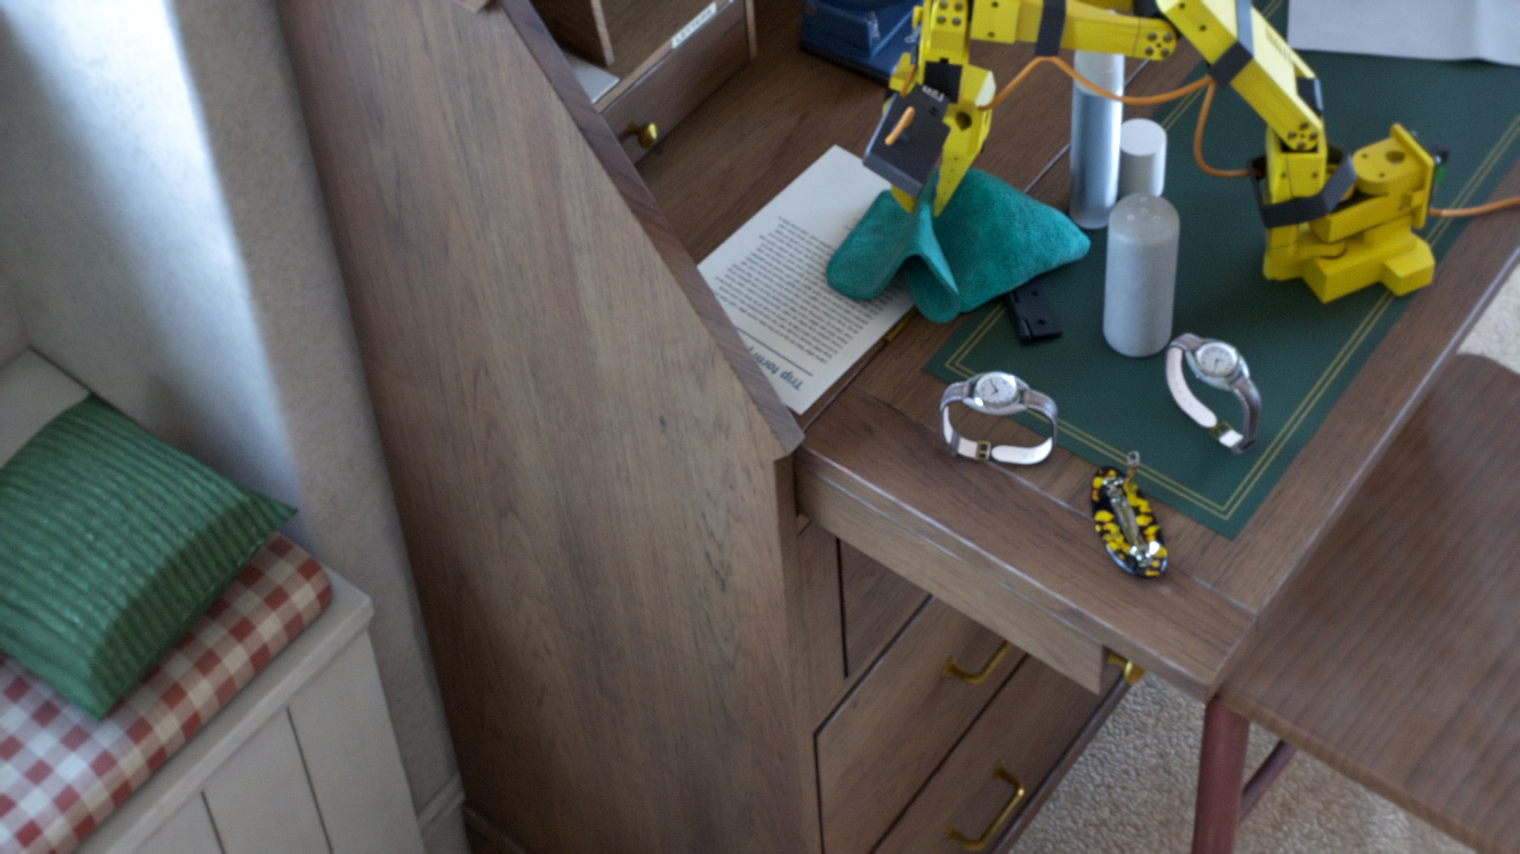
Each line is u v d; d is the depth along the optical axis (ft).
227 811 5.879
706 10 5.421
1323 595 5.759
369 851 6.484
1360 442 4.668
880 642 5.510
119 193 5.658
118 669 5.388
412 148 5.036
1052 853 7.086
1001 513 4.603
